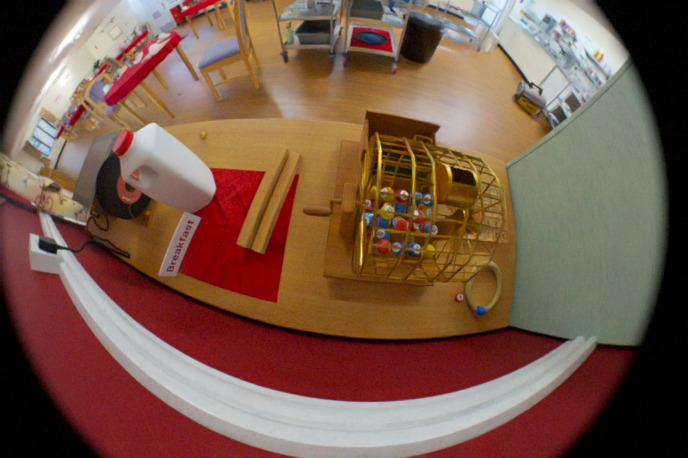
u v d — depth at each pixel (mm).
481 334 321
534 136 1436
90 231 378
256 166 415
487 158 420
